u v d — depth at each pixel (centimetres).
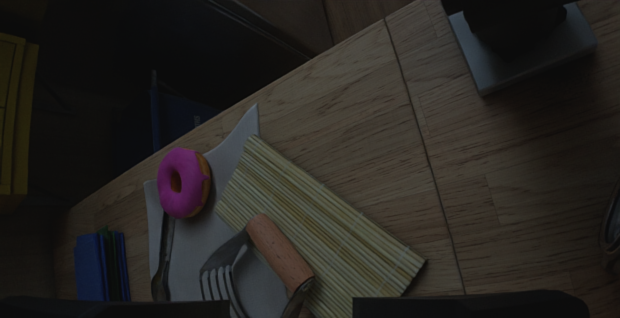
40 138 94.9
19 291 76.7
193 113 111.0
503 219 22.8
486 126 24.1
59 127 101.1
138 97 105.3
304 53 121.1
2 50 66.9
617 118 18.9
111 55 96.6
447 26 26.5
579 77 20.5
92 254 54.1
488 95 24.2
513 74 21.7
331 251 30.1
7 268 76.0
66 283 78.2
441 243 25.3
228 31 99.7
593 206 19.4
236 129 40.9
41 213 89.2
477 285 23.3
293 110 35.8
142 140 121.3
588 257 19.3
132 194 56.7
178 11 86.2
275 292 34.6
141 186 54.9
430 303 6.8
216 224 41.5
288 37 109.4
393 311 8.5
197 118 111.8
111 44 91.8
